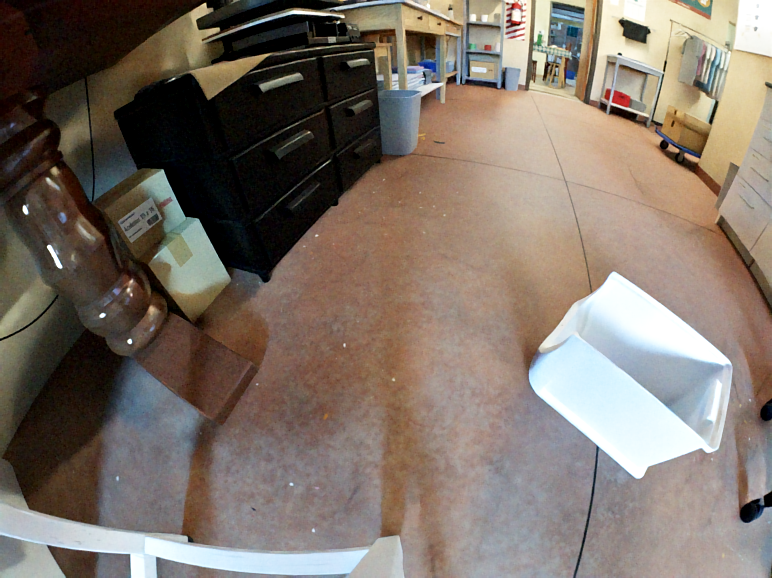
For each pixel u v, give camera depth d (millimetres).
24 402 437
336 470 437
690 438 233
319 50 631
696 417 279
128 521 320
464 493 393
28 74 121
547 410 475
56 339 574
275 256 746
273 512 380
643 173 1250
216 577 280
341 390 546
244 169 560
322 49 640
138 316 473
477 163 1235
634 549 244
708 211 977
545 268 739
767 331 442
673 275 677
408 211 965
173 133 492
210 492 396
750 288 582
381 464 442
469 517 362
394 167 1230
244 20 684
